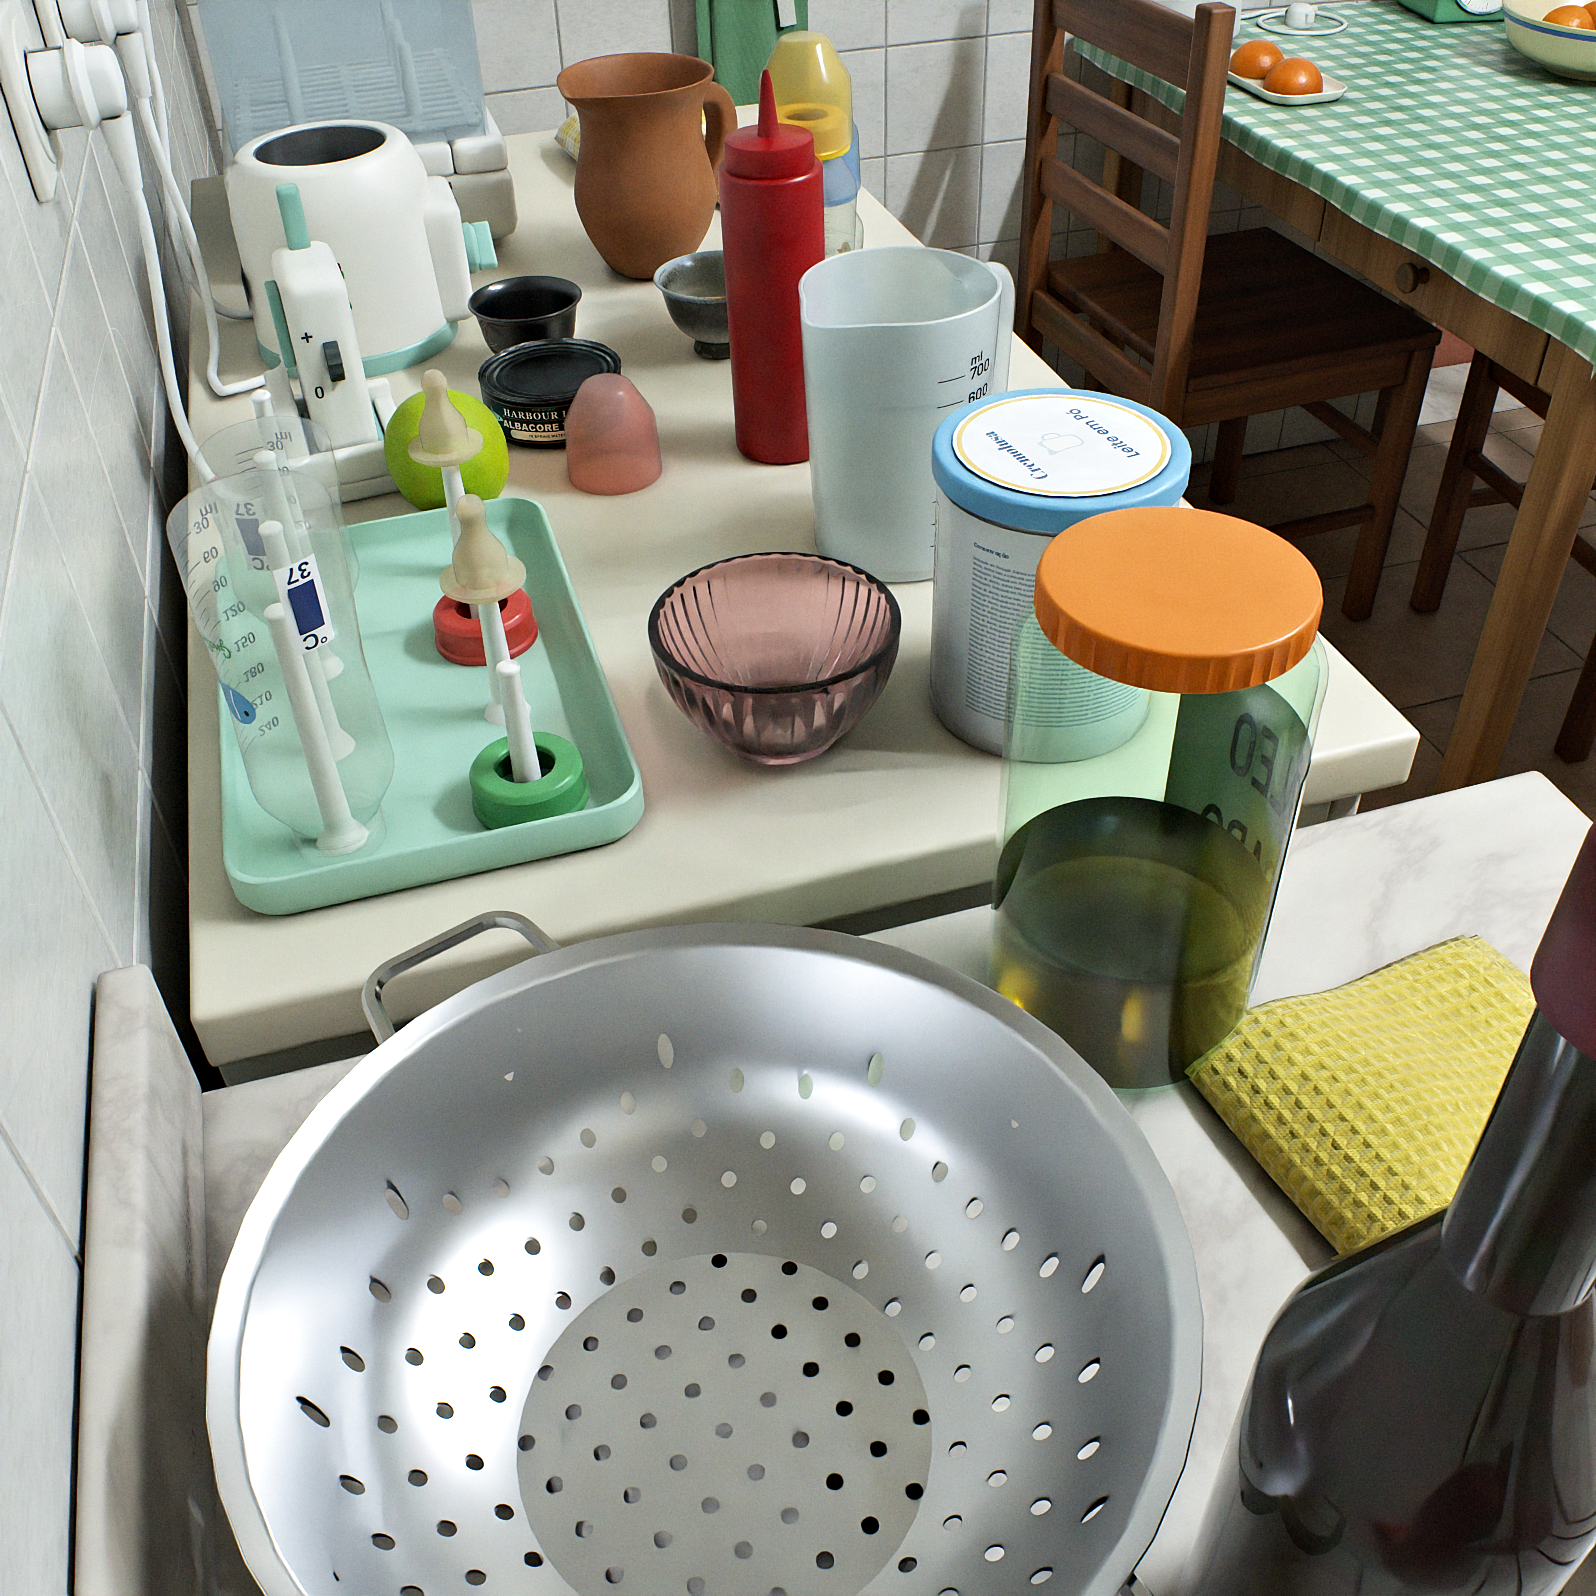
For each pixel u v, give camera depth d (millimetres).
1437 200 1598
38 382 641
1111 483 600
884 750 682
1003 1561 399
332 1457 405
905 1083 488
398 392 973
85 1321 422
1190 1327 379
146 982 521
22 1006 442
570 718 700
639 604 777
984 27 2122
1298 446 2853
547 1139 494
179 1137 515
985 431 636
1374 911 625
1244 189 1924
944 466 616
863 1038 490
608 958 484
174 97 1549
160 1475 401
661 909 611
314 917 613
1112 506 589
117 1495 383
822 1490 436
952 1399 451
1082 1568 352
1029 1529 403
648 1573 420
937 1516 425
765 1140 548
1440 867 643
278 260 825
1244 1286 497
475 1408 450
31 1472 364
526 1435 466
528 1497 437
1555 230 1529
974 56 2144
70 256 778
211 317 995
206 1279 507
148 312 1030
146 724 724
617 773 668
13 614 526
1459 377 2946
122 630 714
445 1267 468
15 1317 379
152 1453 399
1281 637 443
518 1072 484
